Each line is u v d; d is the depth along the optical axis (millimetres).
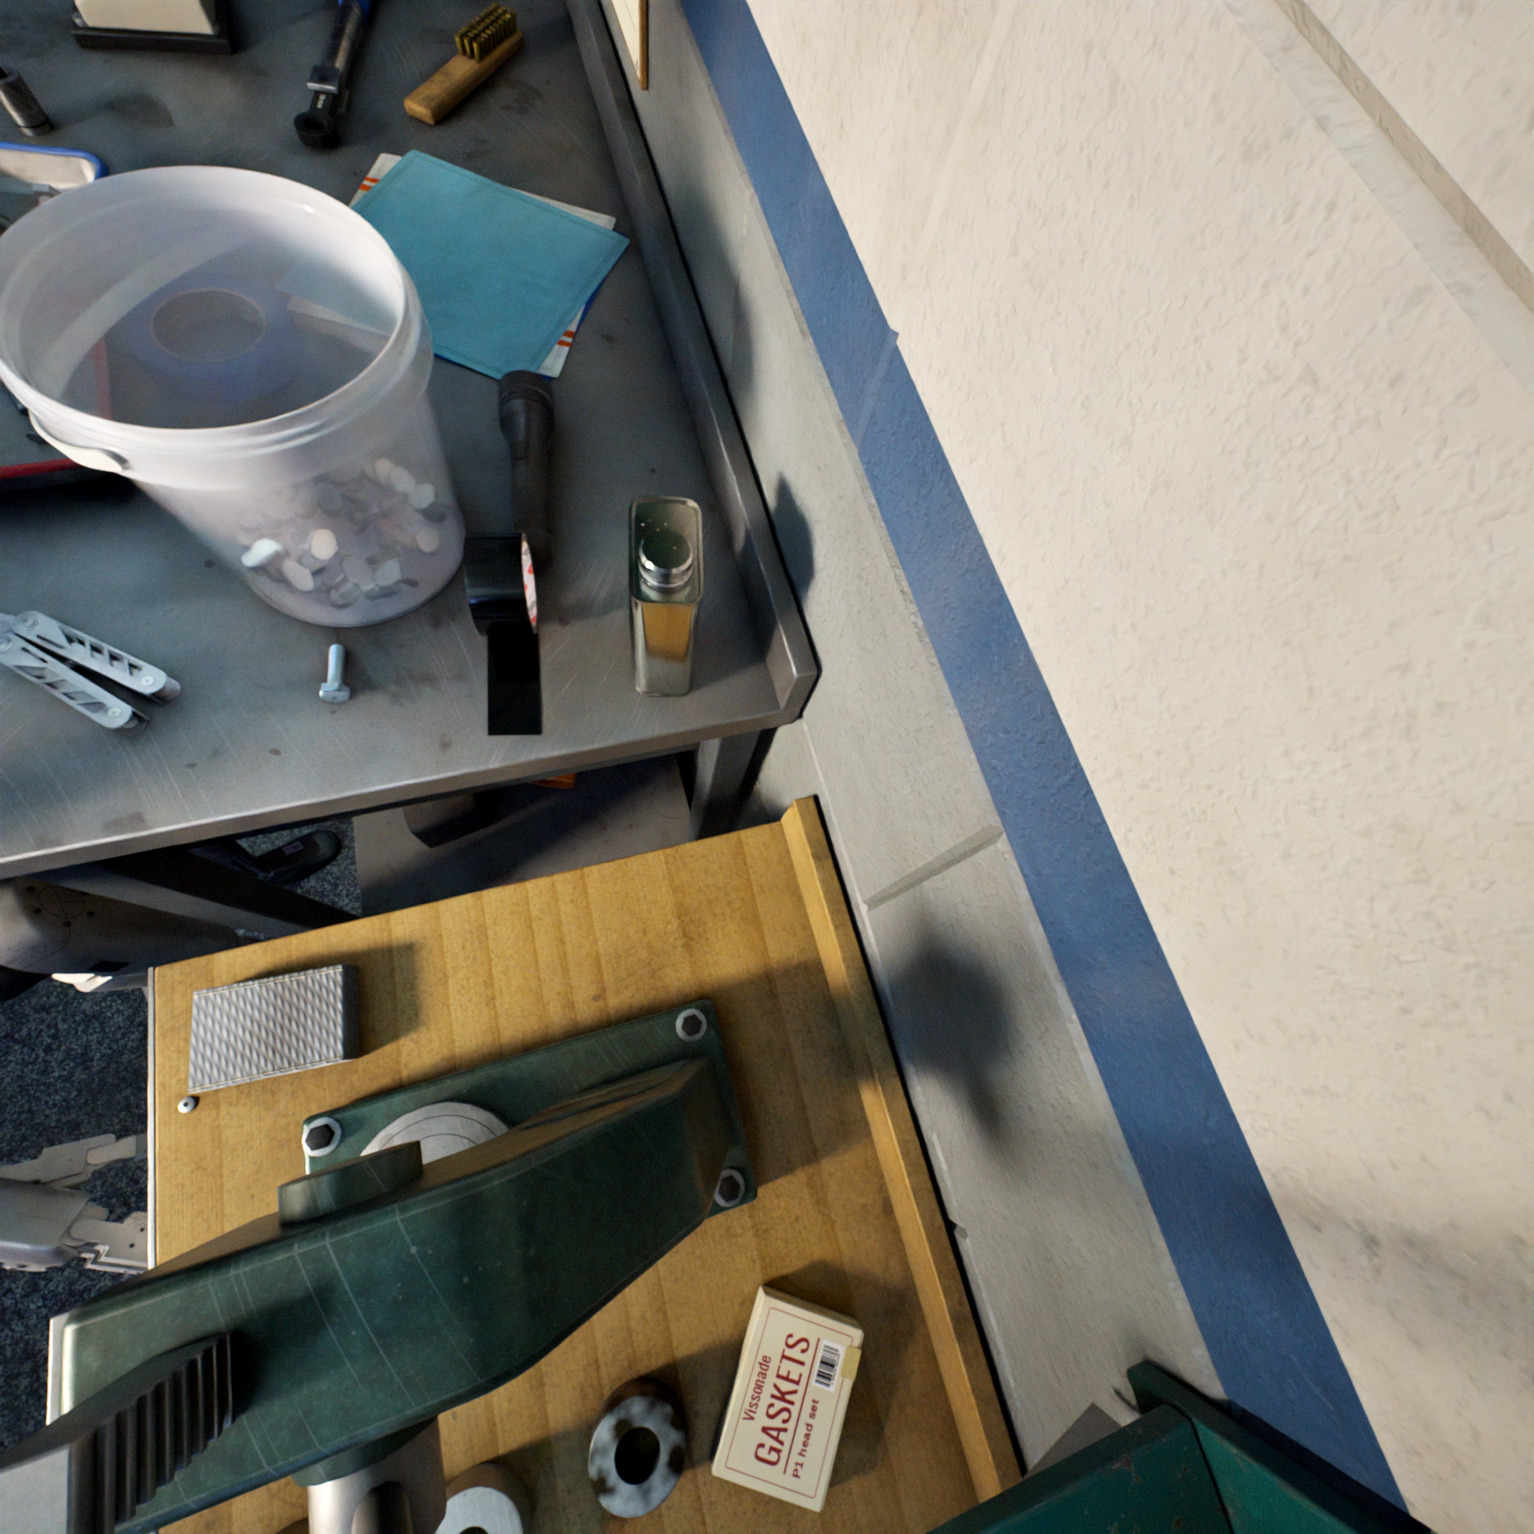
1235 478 173
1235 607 180
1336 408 148
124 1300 208
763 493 540
